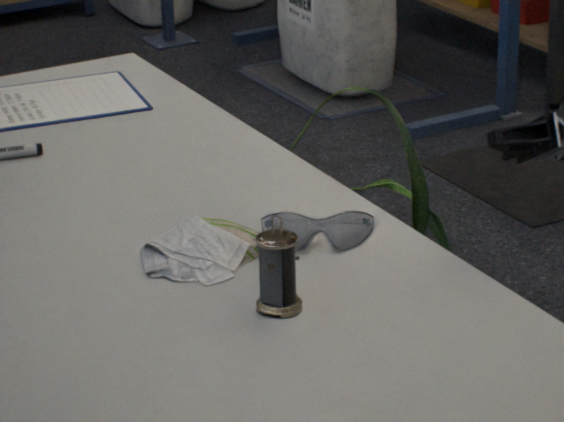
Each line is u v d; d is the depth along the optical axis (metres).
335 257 2.052
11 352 1.828
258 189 2.280
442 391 1.717
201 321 1.890
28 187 2.311
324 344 1.826
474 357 1.788
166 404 1.706
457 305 1.912
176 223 2.171
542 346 1.808
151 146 2.459
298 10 5.365
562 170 4.675
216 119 2.570
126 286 1.986
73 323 1.894
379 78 5.326
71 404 1.711
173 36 6.034
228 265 2.017
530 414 1.666
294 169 2.351
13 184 2.323
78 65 2.866
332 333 1.852
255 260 2.050
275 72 5.638
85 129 2.541
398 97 5.344
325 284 1.977
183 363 1.792
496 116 5.107
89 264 2.052
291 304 1.893
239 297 1.948
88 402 1.714
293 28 5.425
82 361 1.803
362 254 2.059
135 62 2.874
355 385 1.734
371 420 1.663
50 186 2.312
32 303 1.948
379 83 5.335
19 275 2.025
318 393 1.720
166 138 2.491
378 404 1.694
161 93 2.703
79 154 2.434
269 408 1.692
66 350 1.829
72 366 1.792
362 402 1.699
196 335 1.856
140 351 1.822
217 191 2.277
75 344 1.842
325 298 1.940
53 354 1.821
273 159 2.392
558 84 5.160
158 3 6.160
